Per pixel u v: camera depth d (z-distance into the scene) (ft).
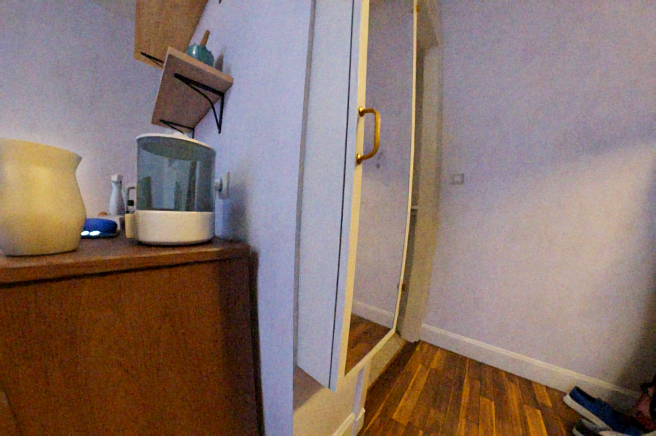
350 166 0.968
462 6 3.532
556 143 2.851
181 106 2.213
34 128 3.523
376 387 3.210
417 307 4.494
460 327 4.109
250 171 1.577
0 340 0.559
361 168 1.001
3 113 3.115
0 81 2.995
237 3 1.796
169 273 1.059
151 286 0.989
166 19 2.890
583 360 2.676
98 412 0.805
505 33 3.122
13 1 2.869
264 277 1.495
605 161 2.447
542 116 2.939
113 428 0.853
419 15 3.117
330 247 1.078
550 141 2.905
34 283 0.631
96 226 1.374
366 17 0.887
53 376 0.679
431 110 4.000
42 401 0.649
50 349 0.673
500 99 3.343
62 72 3.694
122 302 0.885
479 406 2.715
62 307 0.704
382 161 1.195
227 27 1.983
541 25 2.749
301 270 1.248
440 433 2.332
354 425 2.298
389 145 1.255
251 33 1.565
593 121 2.492
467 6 3.471
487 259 3.736
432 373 3.517
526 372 3.206
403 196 1.550
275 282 1.396
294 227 1.219
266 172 1.411
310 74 1.115
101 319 0.818
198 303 1.207
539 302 3.134
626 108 2.218
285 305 1.332
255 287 1.607
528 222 3.228
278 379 1.484
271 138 1.357
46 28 3.323
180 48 3.582
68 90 3.844
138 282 0.938
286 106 1.231
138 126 5.140
